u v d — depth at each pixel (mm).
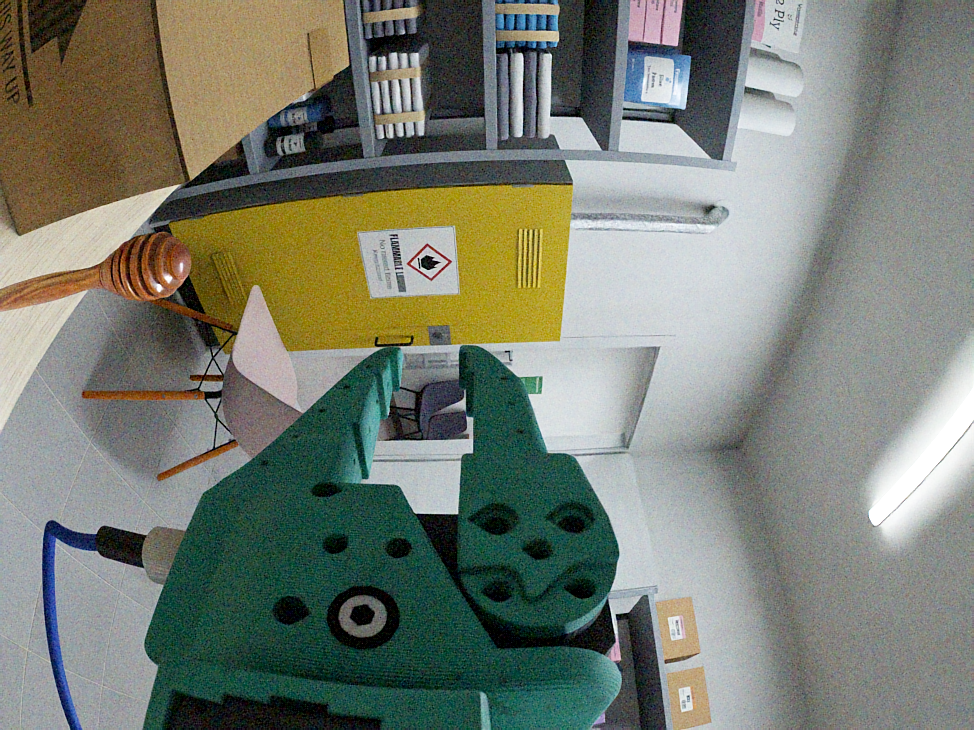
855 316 1900
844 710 1549
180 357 1603
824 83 1417
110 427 1168
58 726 579
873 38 1207
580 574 56
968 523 1090
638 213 1921
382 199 1367
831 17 1195
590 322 2345
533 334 1768
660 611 2070
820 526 2152
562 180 1372
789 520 2479
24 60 104
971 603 962
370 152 1260
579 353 5080
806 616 2139
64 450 944
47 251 196
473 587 55
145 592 1205
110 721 803
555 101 1582
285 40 241
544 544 60
